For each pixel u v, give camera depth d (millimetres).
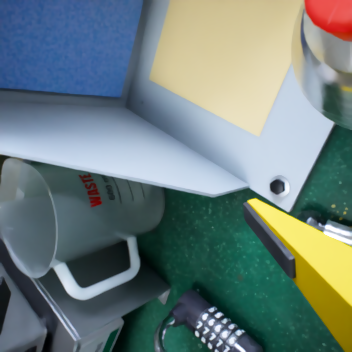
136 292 371
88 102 370
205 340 327
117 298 356
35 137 263
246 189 321
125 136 323
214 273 353
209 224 352
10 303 321
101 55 350
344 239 255
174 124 363
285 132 287
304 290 104
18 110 299
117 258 408
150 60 377
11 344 290
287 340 309
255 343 314
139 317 432
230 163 323
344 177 267
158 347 299
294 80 279
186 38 343
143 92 388
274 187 290
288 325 307
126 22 353
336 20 76
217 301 354
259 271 320
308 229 109
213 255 352
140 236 420
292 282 301
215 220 347
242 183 309
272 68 289
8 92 308
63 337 316
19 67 301
